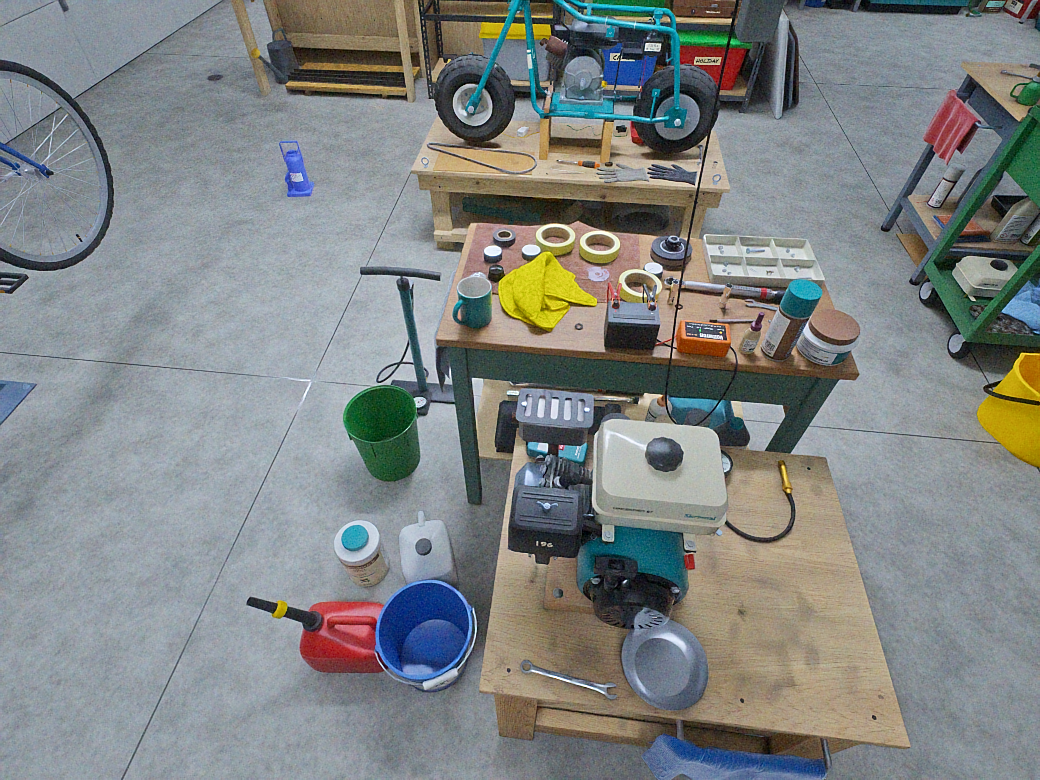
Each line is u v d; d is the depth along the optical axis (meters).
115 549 1.807
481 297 1.247
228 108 3.968
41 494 1.939
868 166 3.421
